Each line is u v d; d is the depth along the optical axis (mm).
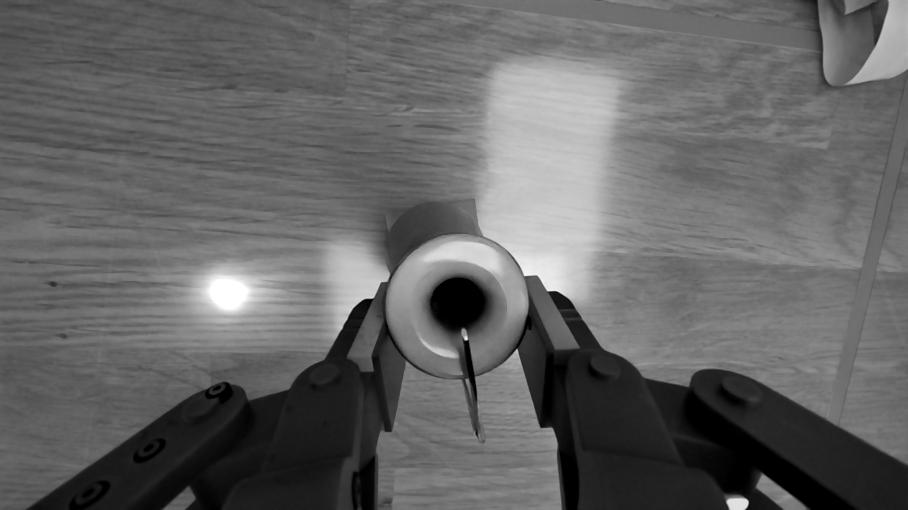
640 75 224
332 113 210
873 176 250
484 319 76
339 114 211
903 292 267
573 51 218
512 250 233
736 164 239
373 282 228
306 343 230
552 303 79
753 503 53
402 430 245
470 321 80
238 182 211
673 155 234
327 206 218
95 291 213
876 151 247
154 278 215
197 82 201
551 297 89
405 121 215
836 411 277
